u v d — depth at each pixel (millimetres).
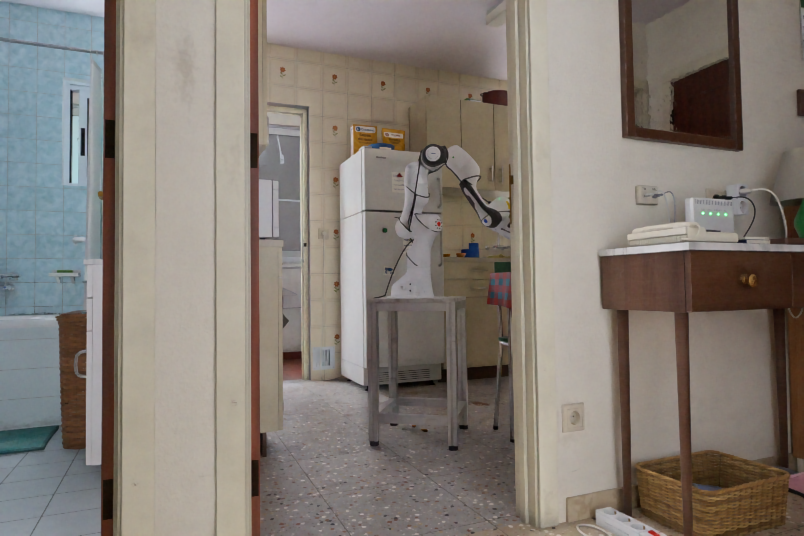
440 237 3748
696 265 1391
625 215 1733
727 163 1925
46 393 2815
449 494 1819
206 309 1238
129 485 1155
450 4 3496
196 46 1252
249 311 1309
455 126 4226
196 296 1231
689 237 1404
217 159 1249
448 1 3458
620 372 1629
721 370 1874
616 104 1736
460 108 4257
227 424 1235
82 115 3615
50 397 2821
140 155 1187
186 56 1242
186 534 1205
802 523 1567
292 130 5442
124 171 1174
